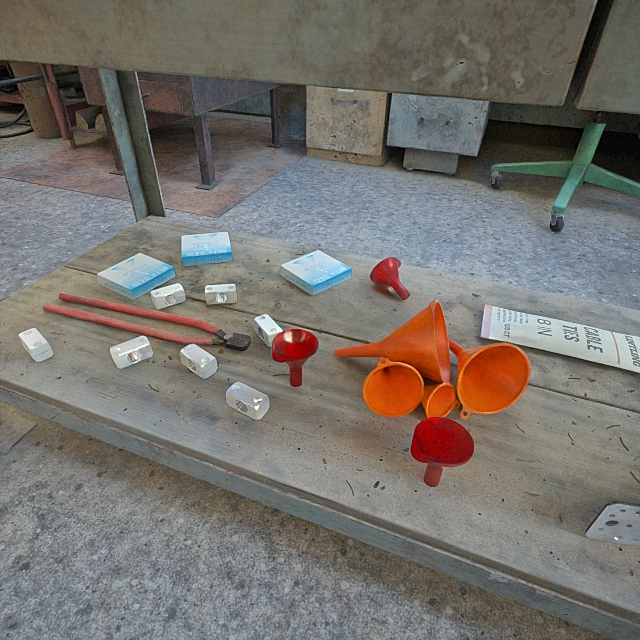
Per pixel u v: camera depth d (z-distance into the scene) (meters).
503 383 0.576
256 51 0.233
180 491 0.705
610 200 1.751
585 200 1.747
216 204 1.645
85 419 0.568
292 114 2.314
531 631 0.557
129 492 0.702
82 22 0.260
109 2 0.247
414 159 1.962
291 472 0.488
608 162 2.157
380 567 0.616
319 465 0.496
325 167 2.023
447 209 1.650
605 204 1.716
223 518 0.670
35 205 1.618
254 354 0.645
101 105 1.698
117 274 0.780
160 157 2.095
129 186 0.965
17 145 2.227
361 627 0.557
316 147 2.086
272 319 0.712
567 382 0.609
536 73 0.194
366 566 0.617
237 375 0.610
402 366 0.546
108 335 0.675
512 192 1.804
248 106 2.806
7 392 0.612
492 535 0.434
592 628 0.418
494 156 2.206
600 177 1.597
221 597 0.582
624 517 0.402
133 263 0.812
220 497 0.698
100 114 2.078
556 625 0.563
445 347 0.636
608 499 0.468
